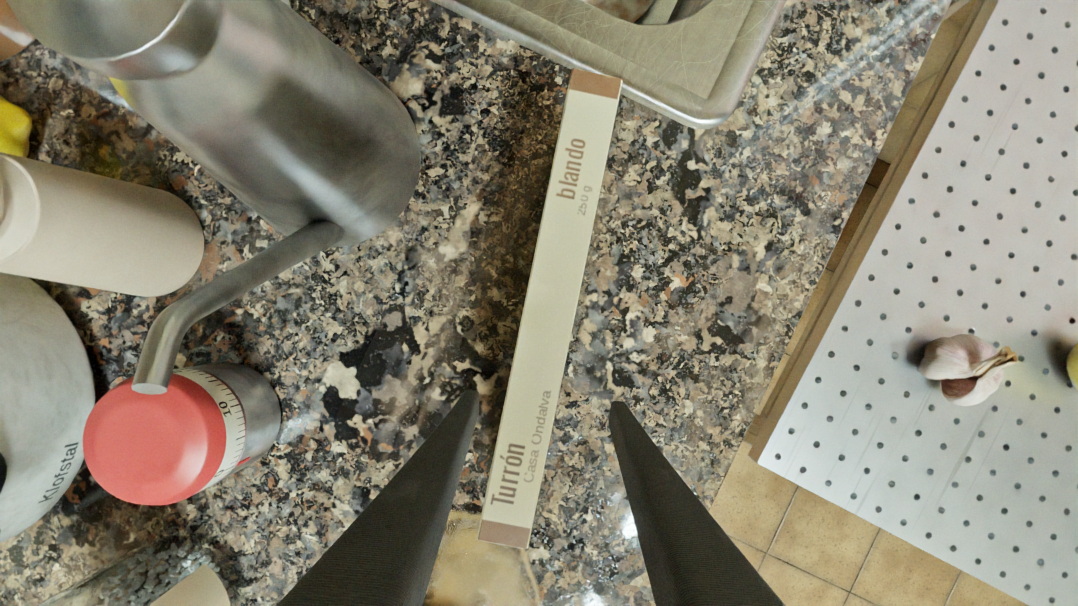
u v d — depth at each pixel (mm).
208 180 258
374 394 261
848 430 391
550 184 170
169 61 124
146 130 257
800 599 1186
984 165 391
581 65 258
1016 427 394
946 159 390
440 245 261
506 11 256
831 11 264
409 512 68
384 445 261
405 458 262
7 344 212
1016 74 391
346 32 258
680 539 67
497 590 263
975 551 394
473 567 263
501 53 260
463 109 260
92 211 196
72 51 116
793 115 264
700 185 264
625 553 265
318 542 261
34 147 255
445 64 260
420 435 262
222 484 260
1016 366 393
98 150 256
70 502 258
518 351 170
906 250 390
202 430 201
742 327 265
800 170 265
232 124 151
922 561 1192
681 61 260
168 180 257
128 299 257
